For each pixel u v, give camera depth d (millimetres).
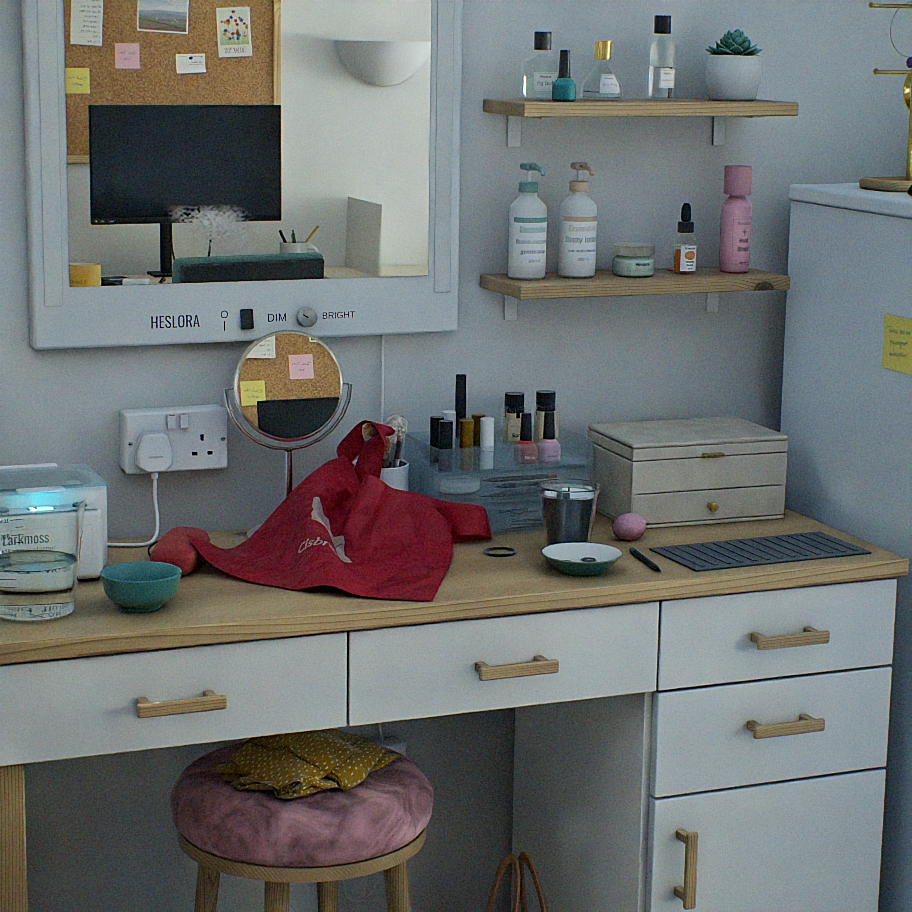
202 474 3058
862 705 2984
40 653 2509
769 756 2941
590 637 2798
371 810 2775
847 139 3352
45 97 2837
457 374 3102
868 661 2973
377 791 2822
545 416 3073
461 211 3130
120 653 2561
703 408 3347
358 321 3066
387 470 3020
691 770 2897
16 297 2909
